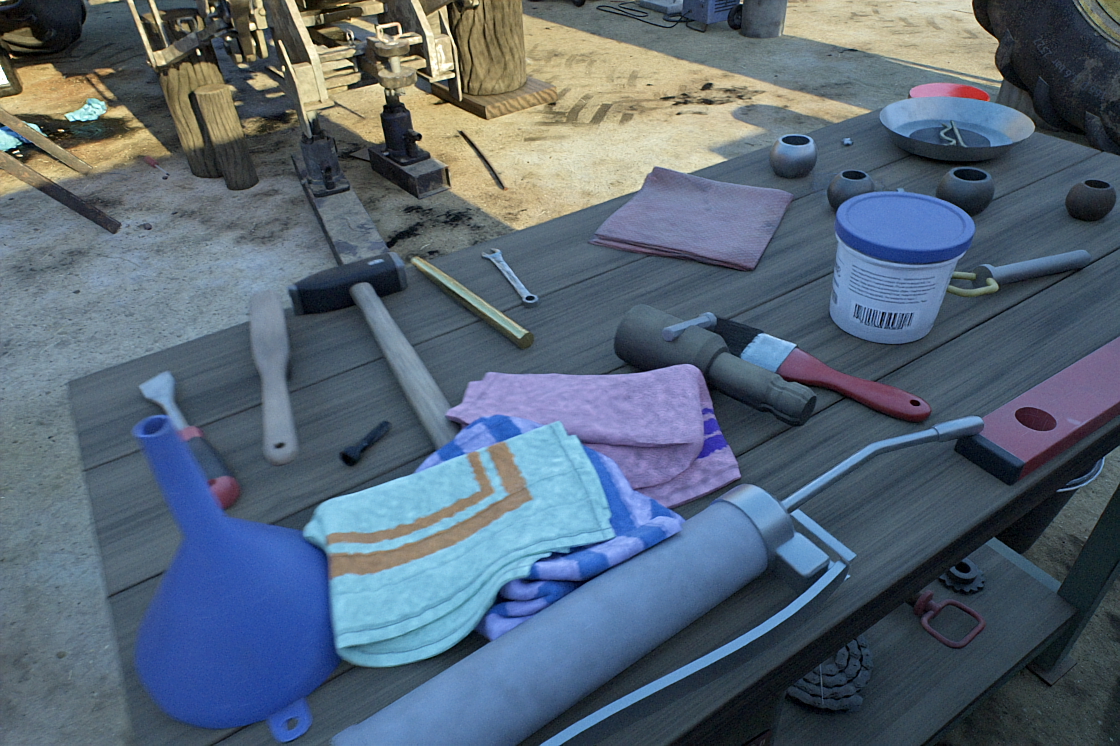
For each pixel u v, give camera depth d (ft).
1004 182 3.288
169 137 12.460
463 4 10.868
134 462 2.165
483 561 1.708
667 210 3.204
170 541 1.925
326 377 2.438
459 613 1.655
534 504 1.783
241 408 2.333
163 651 1.511
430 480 1.875
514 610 1.565
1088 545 3.923
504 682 1.378
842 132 3.829
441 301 2.761
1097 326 2.440
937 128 3.715
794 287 2.717
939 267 2.237
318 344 2.584
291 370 2.474
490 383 2.268
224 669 1.486
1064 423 1.994
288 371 2.435
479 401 2.184
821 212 3.158
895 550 1.789
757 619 1.663
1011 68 10.449
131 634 1.715
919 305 2.317
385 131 10.196
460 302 2.709
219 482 1.971
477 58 12.277
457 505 1.849
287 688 1.526
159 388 2.380
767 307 2.622
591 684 1.450
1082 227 2.946
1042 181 3.277
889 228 2.287
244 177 10.553
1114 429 2.095
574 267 2.906
